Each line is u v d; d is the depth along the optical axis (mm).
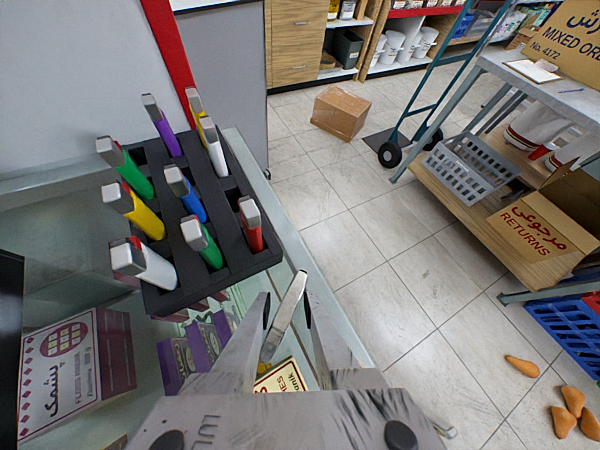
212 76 709
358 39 1948
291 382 128
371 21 1764
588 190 948
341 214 1323
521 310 1126
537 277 1023
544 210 898
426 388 906
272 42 1517
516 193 1219
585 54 771
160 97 237
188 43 599
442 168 1257
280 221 228
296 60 1704
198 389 60
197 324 258
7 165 220
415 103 2101
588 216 969
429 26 2335
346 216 1320
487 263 1253
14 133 203
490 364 979
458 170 1355
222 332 256
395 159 1452
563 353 1037
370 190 1450
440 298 1114
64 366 362
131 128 248
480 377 948
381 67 2189
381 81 2260
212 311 419
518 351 1020
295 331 523
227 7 608
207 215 194
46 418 328
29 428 321
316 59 1778
